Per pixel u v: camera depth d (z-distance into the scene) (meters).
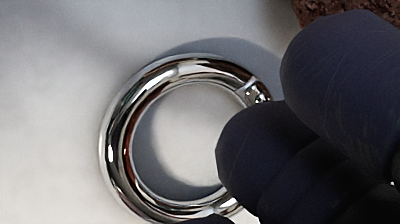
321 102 0.095
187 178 0.198
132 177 0.186
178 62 0.185
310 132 0.109
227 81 0.189
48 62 0.182
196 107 0.195
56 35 0.182
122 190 0.186
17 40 0.179
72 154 0.188
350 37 0.095
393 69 0.092
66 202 0.189
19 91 0.181
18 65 0.180
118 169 0.185
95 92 0.187
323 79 0.095
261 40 0.198
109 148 0.184
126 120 0.183
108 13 0.185
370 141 0.092
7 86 0.180
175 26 0.190
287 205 0.106
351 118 0.093
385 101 0.091
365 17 0.098
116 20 0.186
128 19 0.186
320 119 0.096
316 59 0.096
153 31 0.189
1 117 0.181
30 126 0.183
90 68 0.185
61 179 0.188
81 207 0.190
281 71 0.101
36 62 0.181
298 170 0.106
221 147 0.112
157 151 0.194
